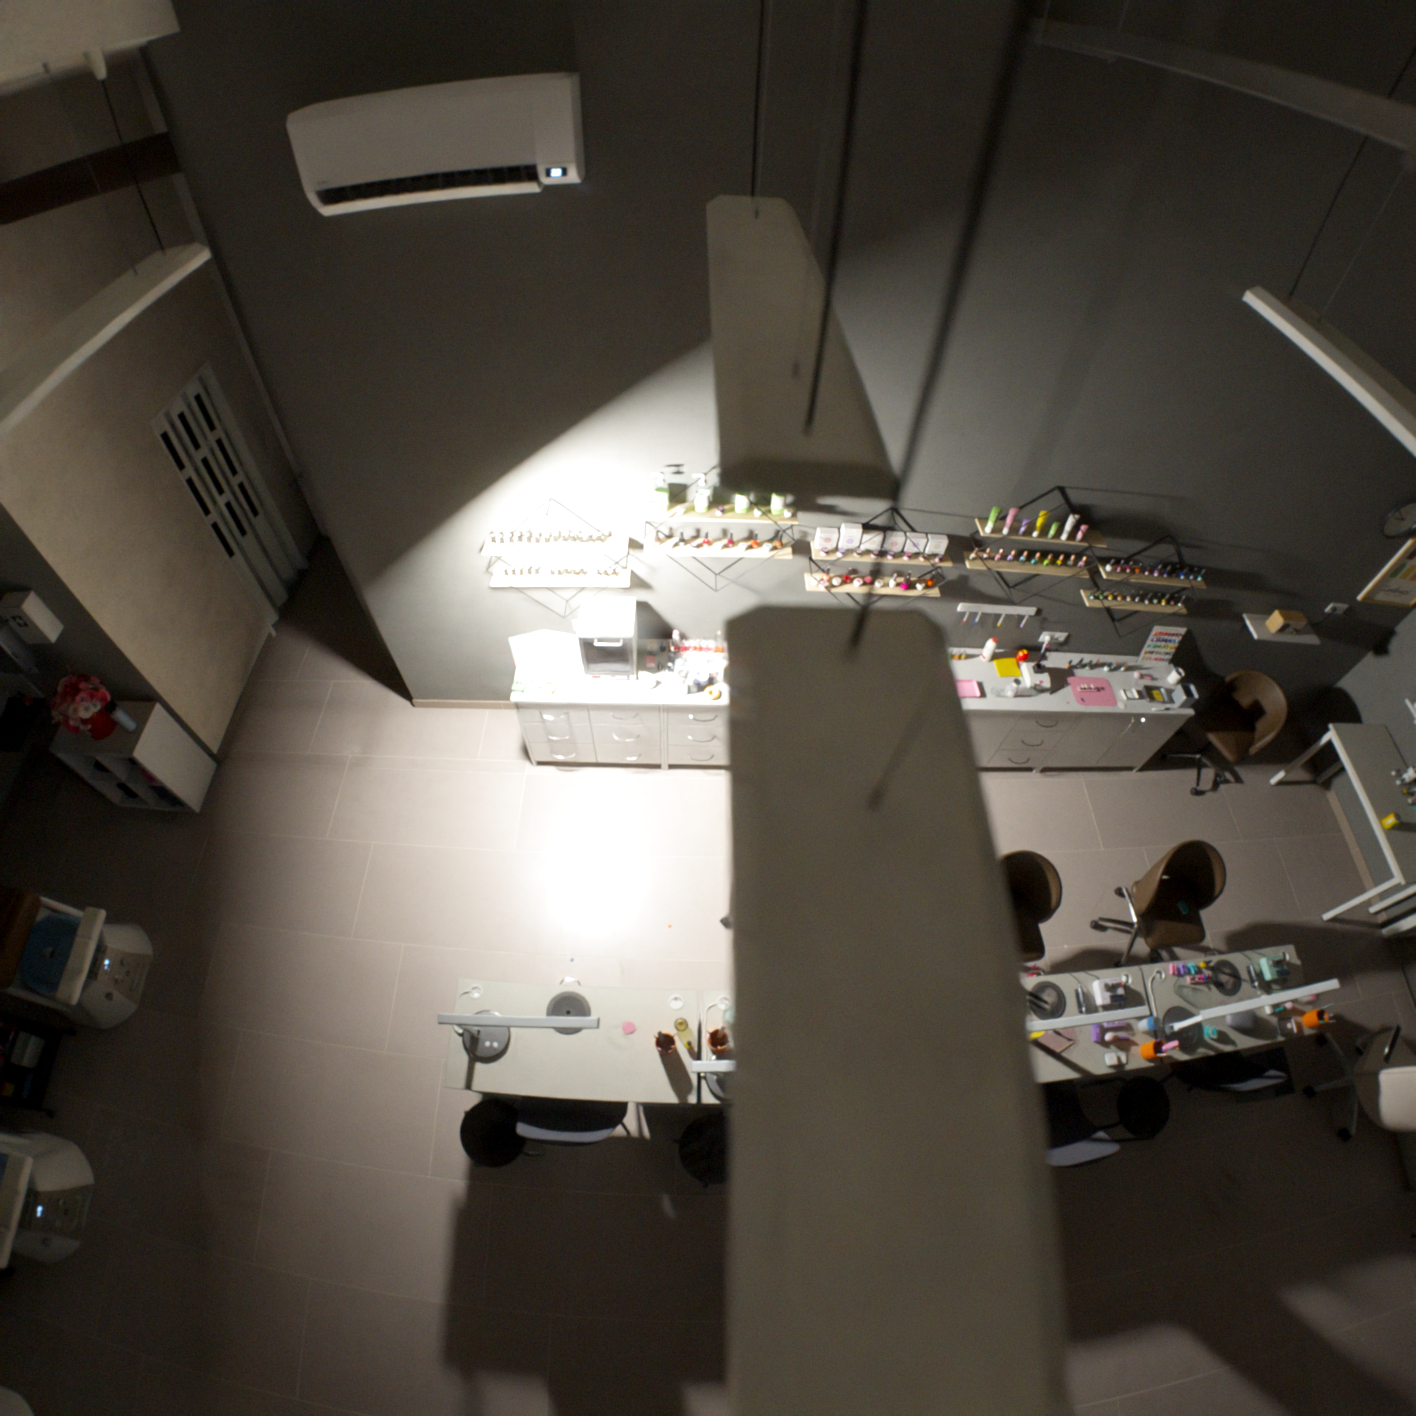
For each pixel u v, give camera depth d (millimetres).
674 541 3312
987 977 501
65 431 2691
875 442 929
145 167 1960
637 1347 2491
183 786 3905
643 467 2994
